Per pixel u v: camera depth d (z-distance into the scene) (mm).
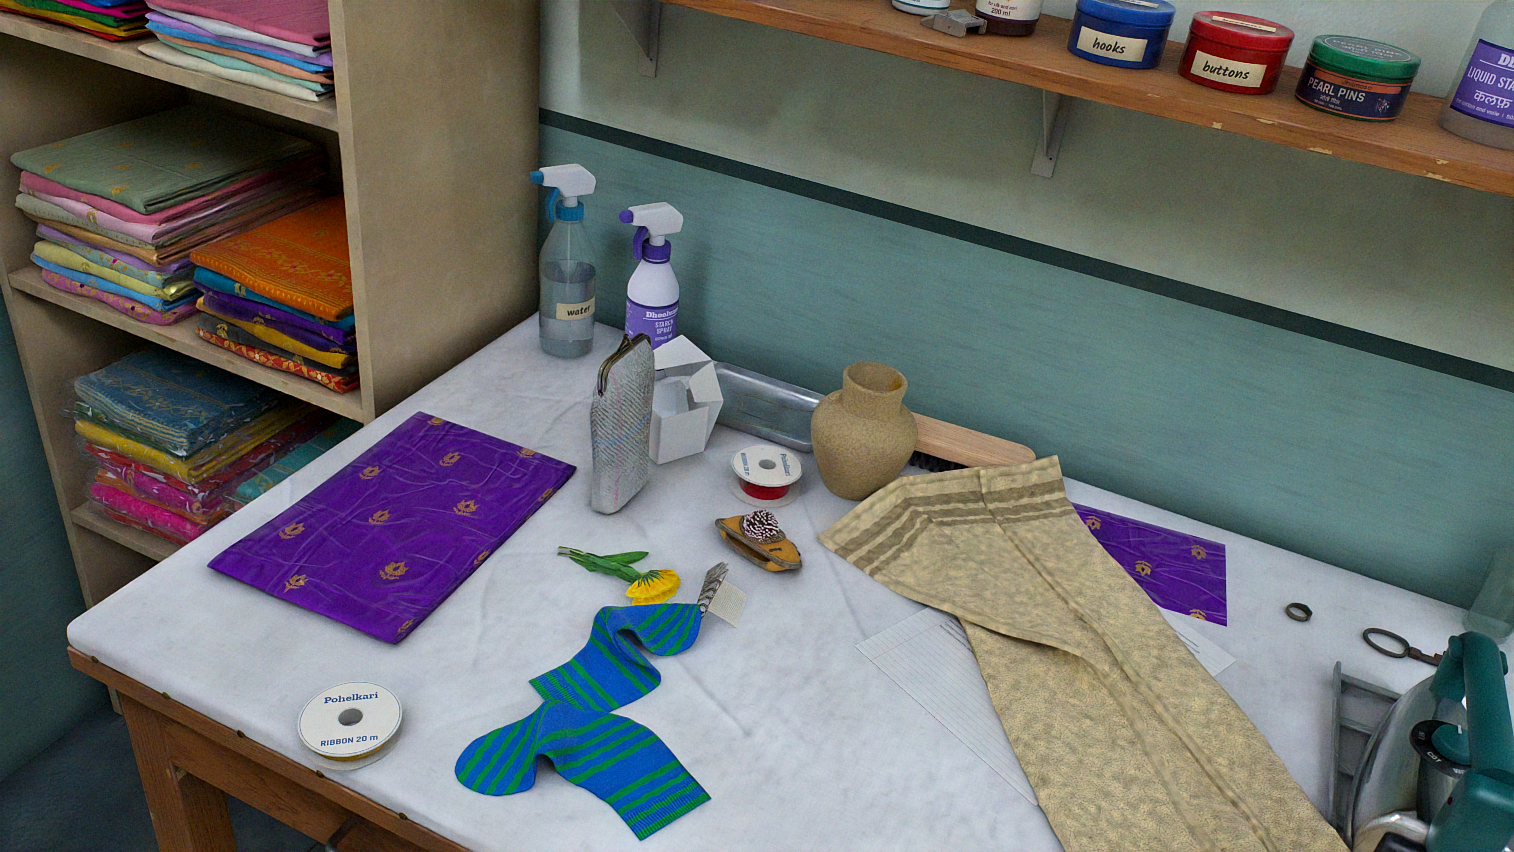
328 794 900
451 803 850
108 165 1393
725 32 1254
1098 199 1167
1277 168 1084
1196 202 1129
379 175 1173
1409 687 1074
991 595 1078
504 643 992
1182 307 1181
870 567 1127
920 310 1307
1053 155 1163
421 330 1322
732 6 1025
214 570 1027
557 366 1387
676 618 1037
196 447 1491
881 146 1239
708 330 1443
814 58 1226
